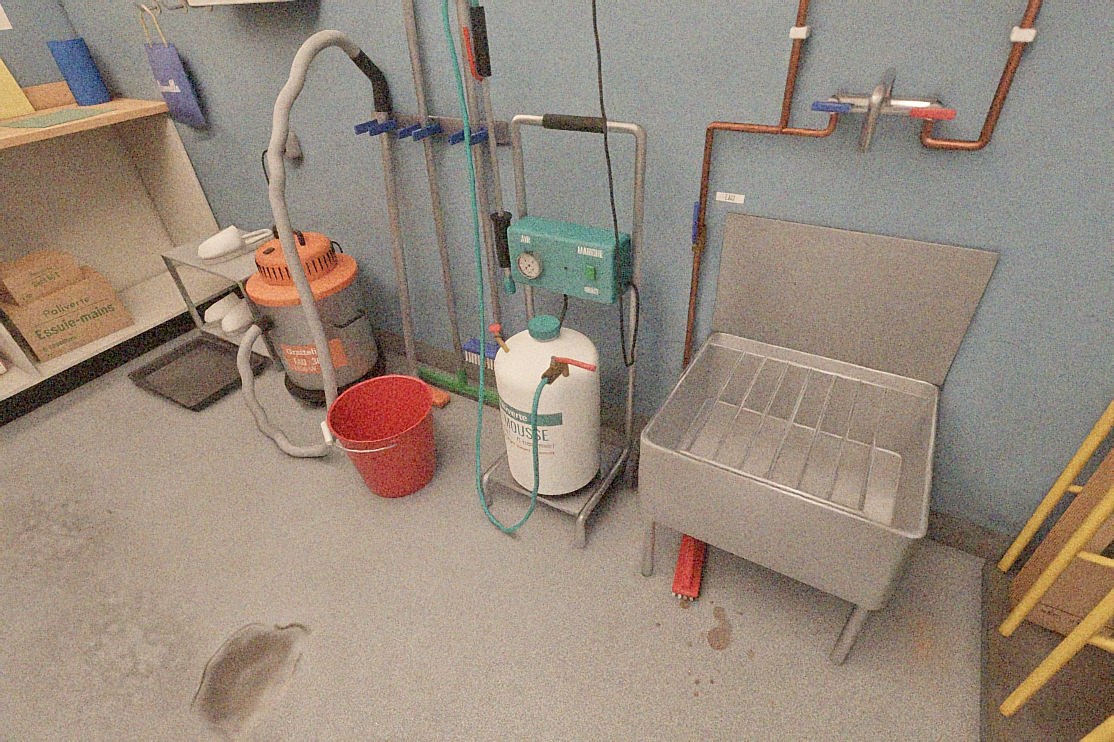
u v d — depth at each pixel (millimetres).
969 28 860
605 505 1545
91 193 2354
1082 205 903
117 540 1535
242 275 1939
